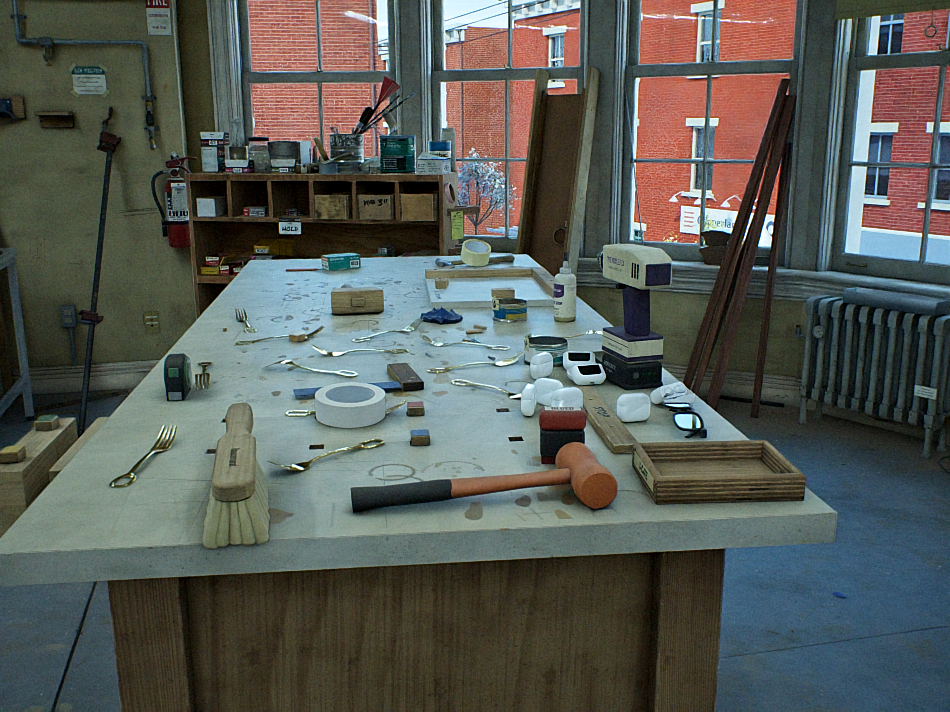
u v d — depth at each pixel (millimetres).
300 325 2270
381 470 1313
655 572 1317
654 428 1485
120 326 4884
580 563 1314
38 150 4608
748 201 4393
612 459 1350
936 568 2887
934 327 3719
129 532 1118
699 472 1277
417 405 1558
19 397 4789
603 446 1404
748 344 4610
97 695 2273
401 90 4945
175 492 1240
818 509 1170
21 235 4679
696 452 1313
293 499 1214
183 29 4881
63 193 4678
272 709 1319
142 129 4691
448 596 1305
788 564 2920
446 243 4251
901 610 2641
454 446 1409
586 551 1138
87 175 4683
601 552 1140
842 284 4251
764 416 4390
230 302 2573
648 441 1425
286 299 2611
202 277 4473
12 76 4509
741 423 4290
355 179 4212
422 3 4842
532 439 1438
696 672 1332
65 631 2562
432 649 1322
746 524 1151
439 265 3179
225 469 1106
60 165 4645
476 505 1189
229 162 4351
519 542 1126
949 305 3893
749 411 4468
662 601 1300
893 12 3867
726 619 2599
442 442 1427
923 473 3666
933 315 3750
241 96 5003
